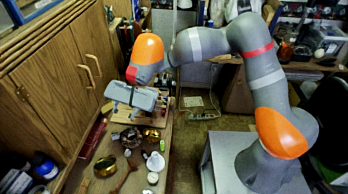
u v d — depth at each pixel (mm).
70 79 606
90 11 693
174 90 2192
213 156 1012
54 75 529
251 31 622
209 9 1483
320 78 1527
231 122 1869
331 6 1240
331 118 891
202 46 683
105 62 863
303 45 1529
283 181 896
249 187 887
